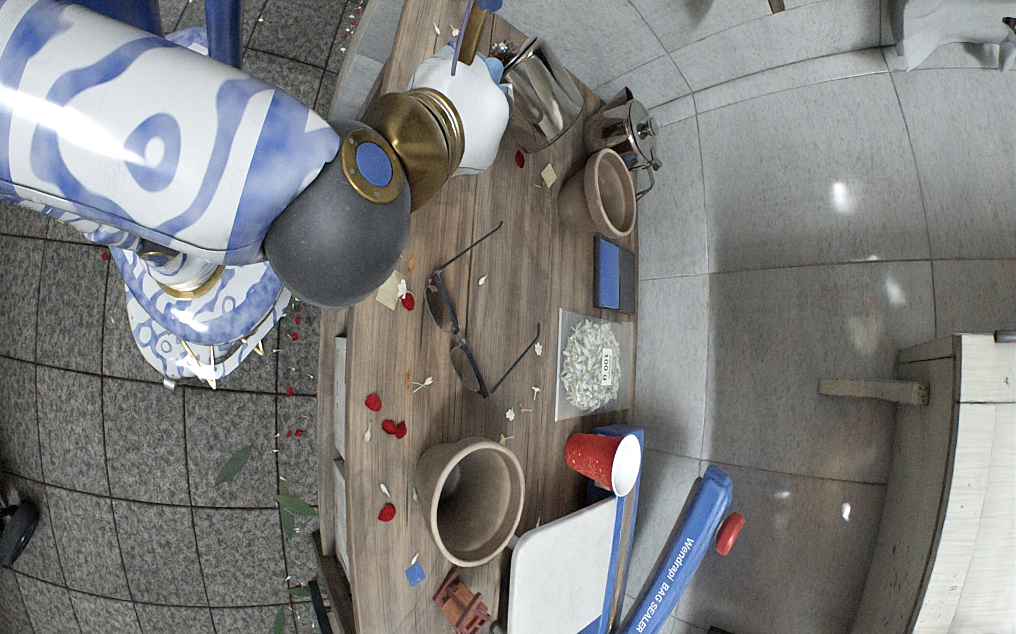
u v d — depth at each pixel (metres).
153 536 0.523
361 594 0.320
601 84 0.652
